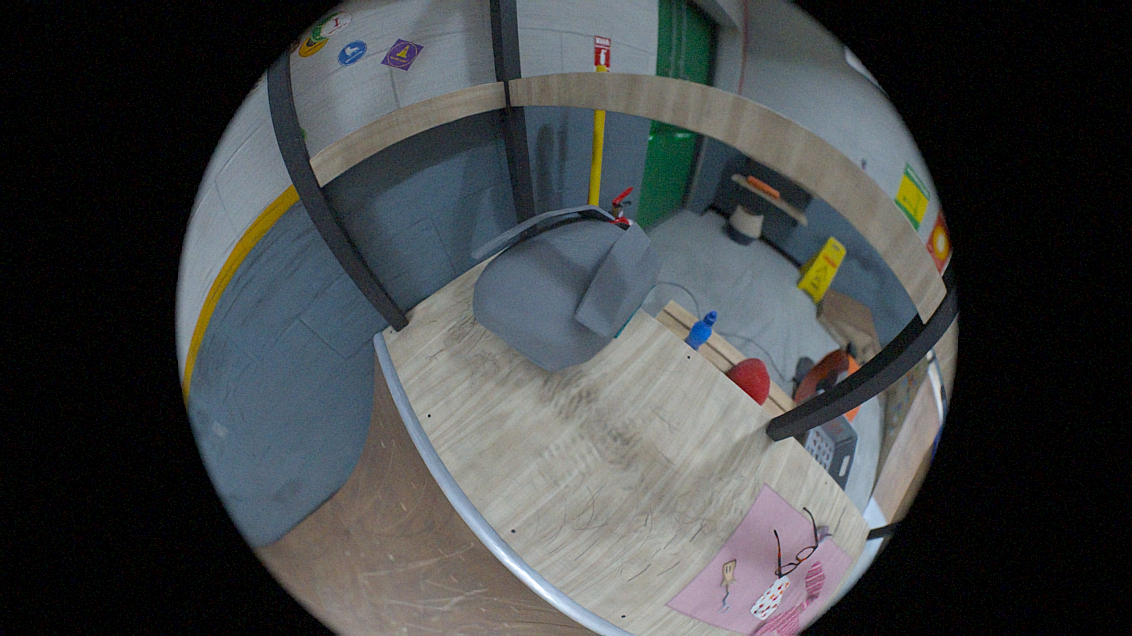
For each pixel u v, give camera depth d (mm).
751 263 1744
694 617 148
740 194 1865
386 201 399
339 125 202
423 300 646
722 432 399
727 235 1979
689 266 1692
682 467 369
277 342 299
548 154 627
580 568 266
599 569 263
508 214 684
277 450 324
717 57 841
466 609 359
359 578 348
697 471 360
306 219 263
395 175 377
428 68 243
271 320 268
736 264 1726
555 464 388
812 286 1449
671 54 752
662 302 1490
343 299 436
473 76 322
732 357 762
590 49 401
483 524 313
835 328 1195
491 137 476
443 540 437
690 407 438
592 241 488
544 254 430
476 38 240
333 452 591
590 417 440
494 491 355
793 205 1445
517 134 454
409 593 392
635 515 324
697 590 198
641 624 165
